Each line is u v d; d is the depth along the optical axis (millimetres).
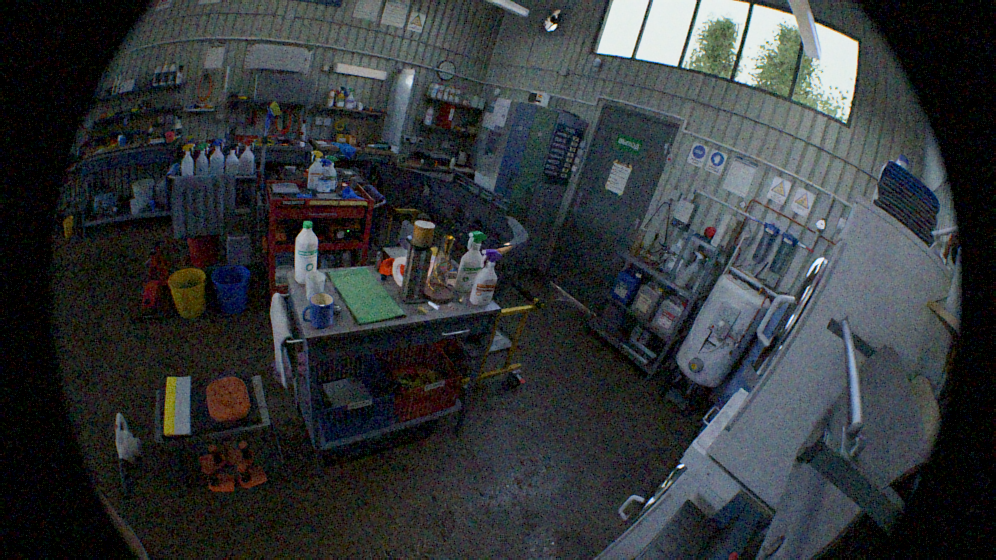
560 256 4005
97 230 2165
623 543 1174
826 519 259
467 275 1554
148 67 1988
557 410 2321
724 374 2378
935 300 369
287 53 2984
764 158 2263
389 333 1272
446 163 4719
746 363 2136
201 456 1227
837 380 643
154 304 1747
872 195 1627
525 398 2346
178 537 829
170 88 2351
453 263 1781
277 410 1653
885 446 234
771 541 357
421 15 3674
